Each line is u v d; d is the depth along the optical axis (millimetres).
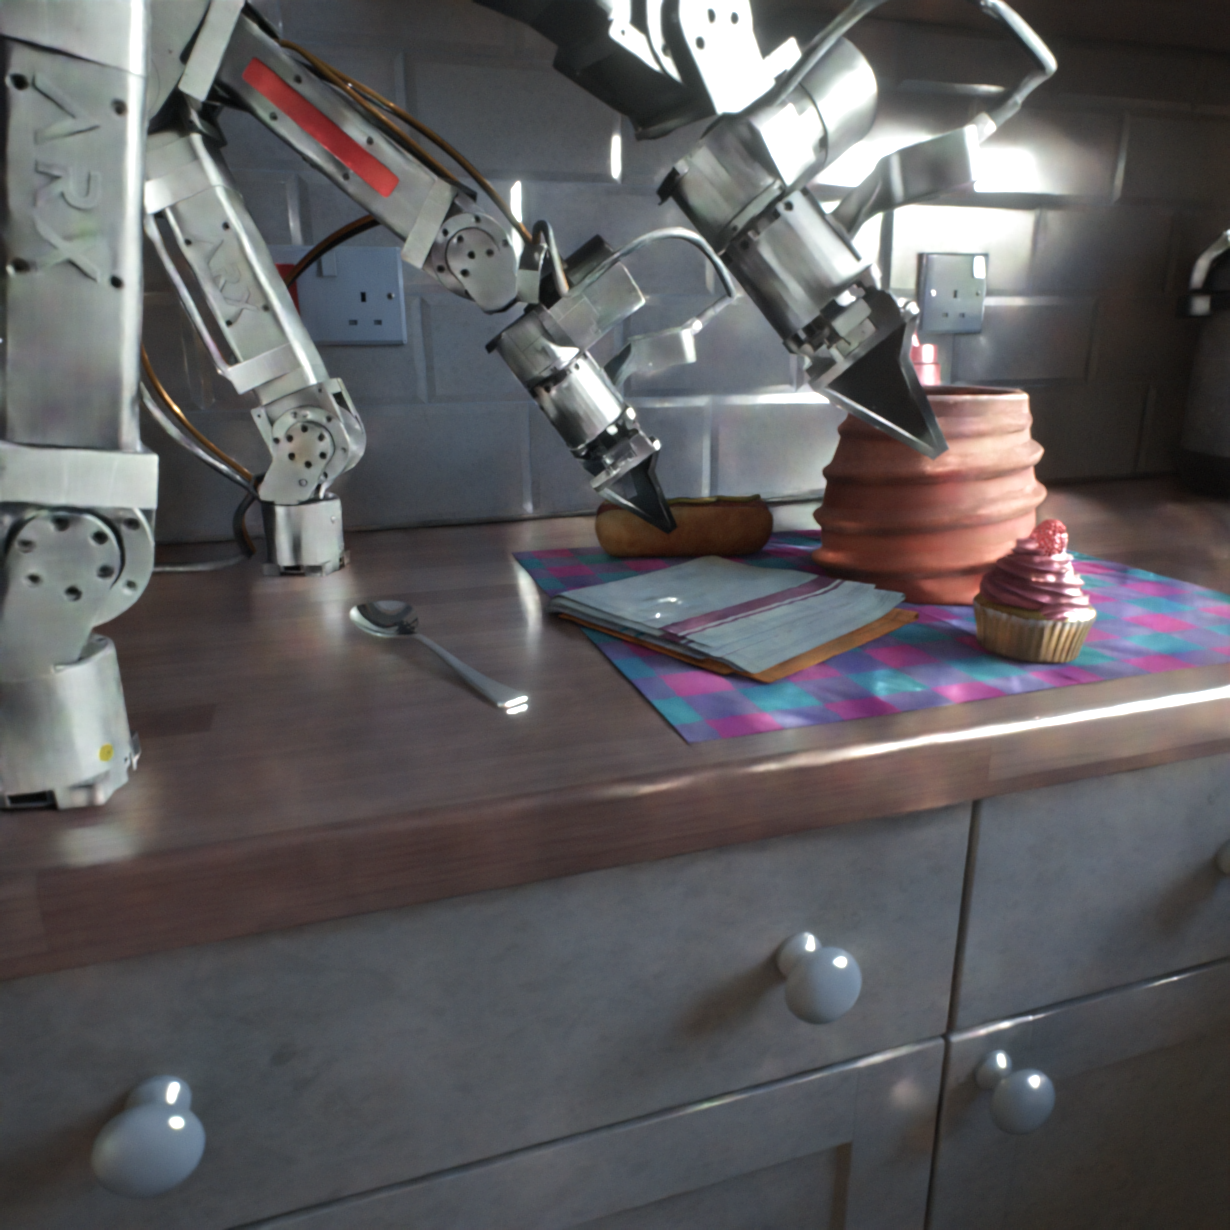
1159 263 1101
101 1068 366
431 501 913
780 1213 521
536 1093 437
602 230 891
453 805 368
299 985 383
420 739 429
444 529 902
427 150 825
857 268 473
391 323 847
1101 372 1119
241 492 856
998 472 603
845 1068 498
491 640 568
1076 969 533
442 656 518
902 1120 523
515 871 377
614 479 686
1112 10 899
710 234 482
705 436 984
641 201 895
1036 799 485
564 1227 466
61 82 314
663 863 423
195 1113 385
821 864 452
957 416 602
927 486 610
